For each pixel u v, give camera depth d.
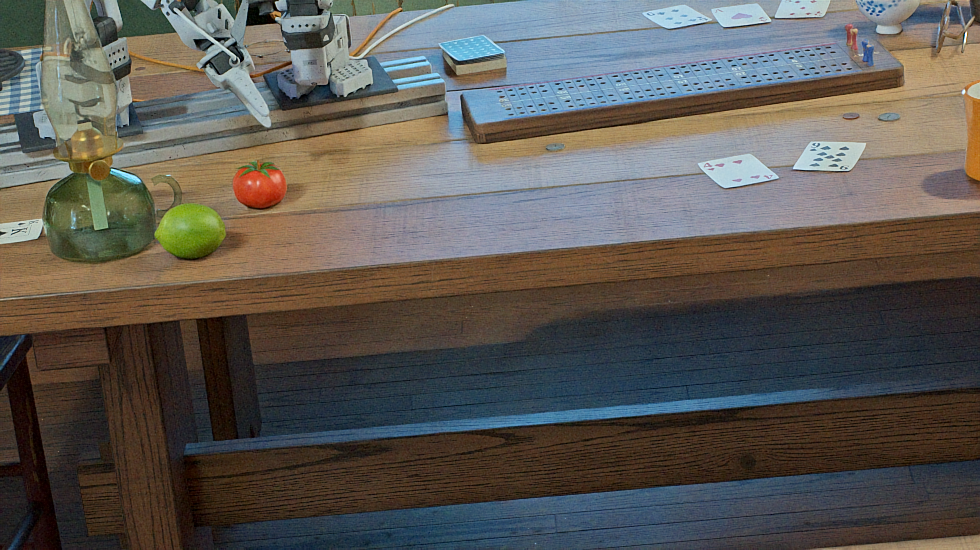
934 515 3.495
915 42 3.008
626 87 2.871
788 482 3.627
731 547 3.463
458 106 2.941
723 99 2.829
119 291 2.504
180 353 3.109
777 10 3.182
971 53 2.947
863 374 3.944
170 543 3.001
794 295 4.262
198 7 2.723
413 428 3.071
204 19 2.694
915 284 4.258
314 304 2.511
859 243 2.491
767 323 4.162
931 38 3.017
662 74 2.904
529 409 3.938
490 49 3.084
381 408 3.993
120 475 2.966
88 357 2.603
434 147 2.813
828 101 2.834
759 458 3.066
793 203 2.547
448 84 3.025
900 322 4.117
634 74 2.914
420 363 4.142
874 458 3.068
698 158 2.699
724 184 2.614
